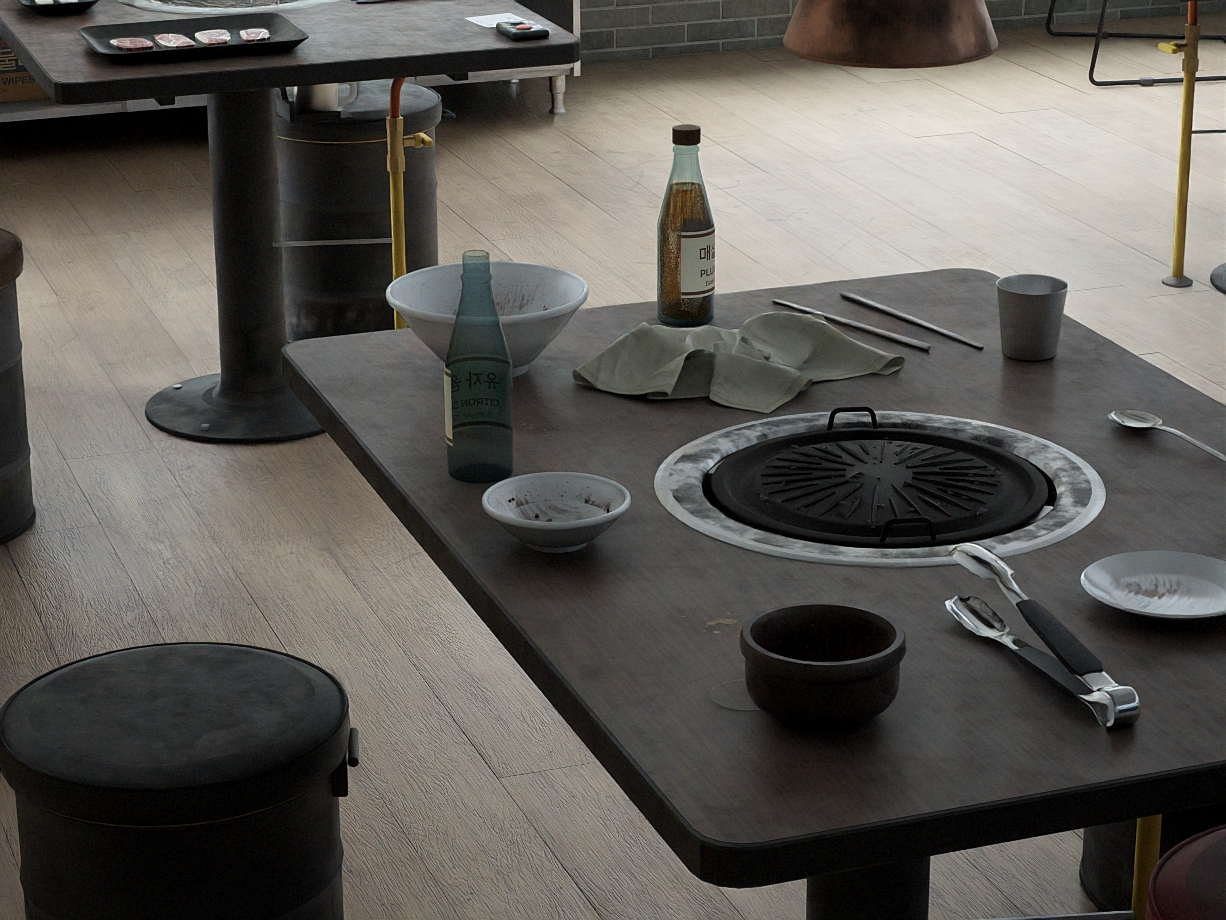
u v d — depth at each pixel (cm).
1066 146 677.4
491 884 339.8
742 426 271.5
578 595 233.7
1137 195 635.0
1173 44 553.5
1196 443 263.9
